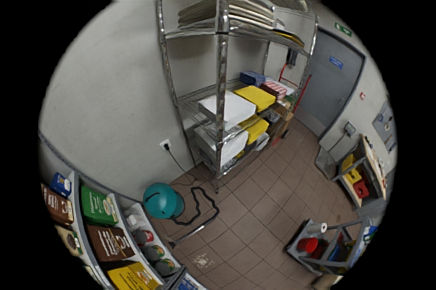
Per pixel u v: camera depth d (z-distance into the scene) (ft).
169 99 2.043
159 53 1.231
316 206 3.354
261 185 4.193
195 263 2.426
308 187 3.953
